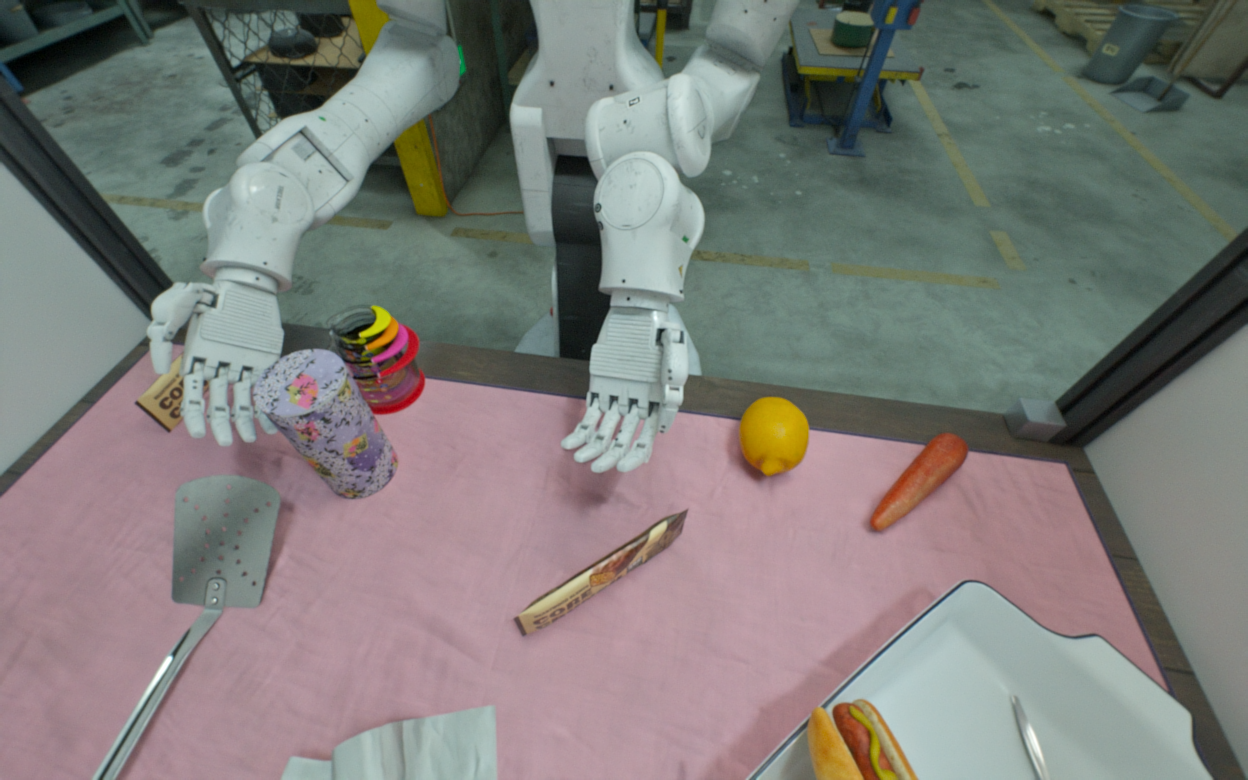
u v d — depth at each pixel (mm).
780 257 2125
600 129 455
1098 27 3536
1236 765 418
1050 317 1892
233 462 600
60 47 3724
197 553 501
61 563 525
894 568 520
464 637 479
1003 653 448
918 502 541
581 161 761
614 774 414
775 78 3332
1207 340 473
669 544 522
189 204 2389
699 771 415
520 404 654
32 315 601
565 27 578
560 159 765
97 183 2512
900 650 434
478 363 700
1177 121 2921
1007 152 2693
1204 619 458
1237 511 443
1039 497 570
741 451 608
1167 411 516
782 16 590
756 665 464
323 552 531
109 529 548
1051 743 423
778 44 3734
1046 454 606
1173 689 451
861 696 429
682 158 438
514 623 487
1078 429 588
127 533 545
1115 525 549
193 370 483
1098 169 2579
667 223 424
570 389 670
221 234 509
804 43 2885
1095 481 583
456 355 709
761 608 495
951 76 3347
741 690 452
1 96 521
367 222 2292
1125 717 393
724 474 589
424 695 450
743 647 474
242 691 452
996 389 1675
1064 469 592
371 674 460
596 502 567
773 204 2380
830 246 2172
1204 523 468
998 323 1872
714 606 497
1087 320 1881
